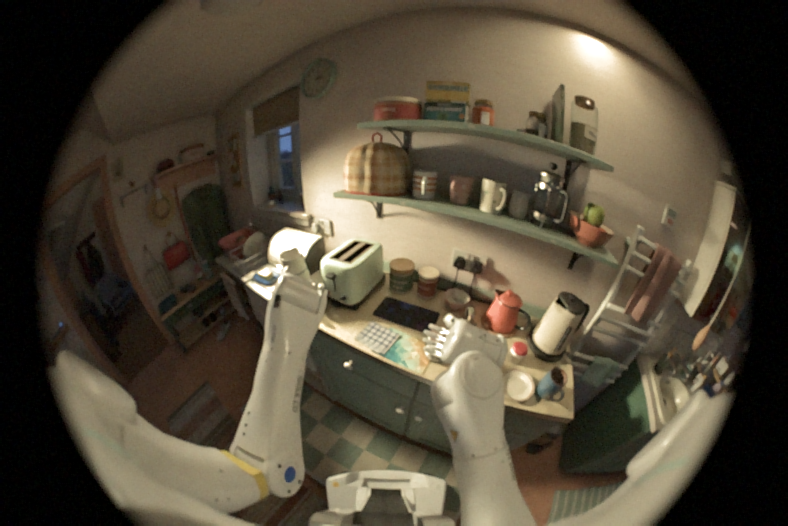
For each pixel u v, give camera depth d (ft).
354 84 2.200
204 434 2.693
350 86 2.239
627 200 1.327
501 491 0.456
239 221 5.679
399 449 3.444
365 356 2.321
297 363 0.964
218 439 2.757
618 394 1.935
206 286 5.111
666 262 0.990
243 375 4.498
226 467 0.361
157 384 3.129
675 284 1.090
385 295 3.104
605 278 1.909
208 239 5.543
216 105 3.238
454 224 2.738
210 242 5.647
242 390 4.114
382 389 2.608
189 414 2.937
